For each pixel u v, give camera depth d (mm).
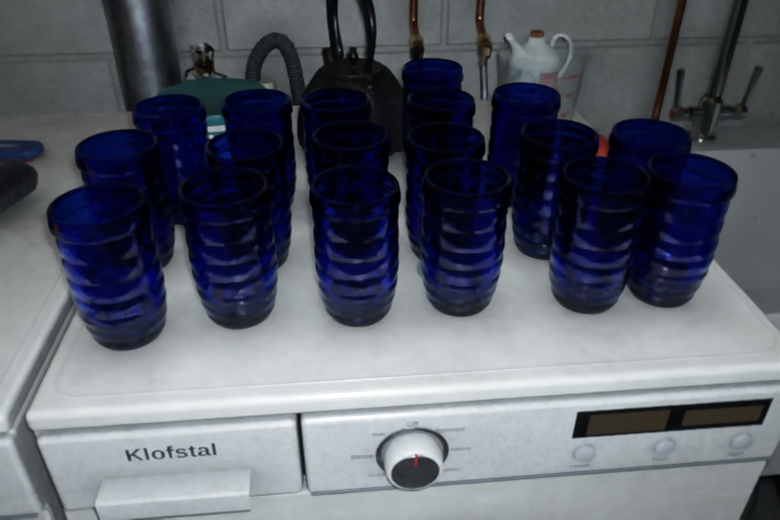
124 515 576
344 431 582
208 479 587
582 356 605
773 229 1338
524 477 637
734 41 1186
